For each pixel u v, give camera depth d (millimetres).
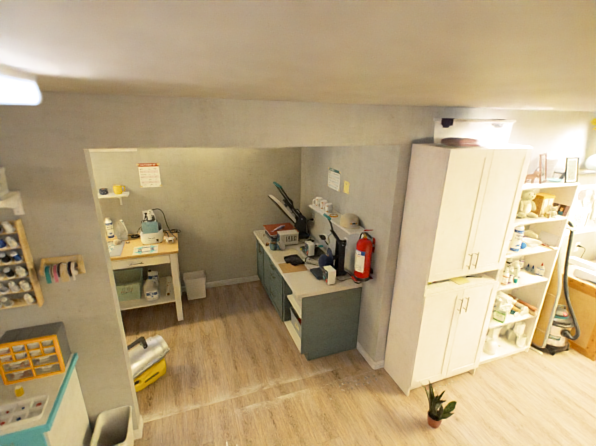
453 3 211
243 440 2472
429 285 2620
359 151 3033
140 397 2820
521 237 2897
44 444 1657
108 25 289
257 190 4384
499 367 3256
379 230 2855
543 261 3220
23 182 1725
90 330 2095
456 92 989
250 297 4365
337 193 3542
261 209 4491
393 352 3023
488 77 599
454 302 2691
